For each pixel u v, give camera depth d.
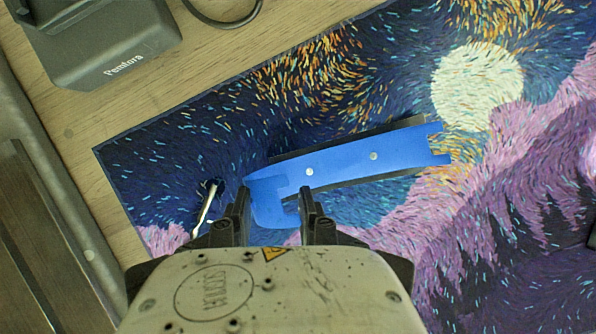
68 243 0.276
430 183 0.281
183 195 0.296
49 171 0.283
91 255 0.288
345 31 0.268
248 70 0.281
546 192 0.275
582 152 0.269
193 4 0.279
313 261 0.106
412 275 0.121
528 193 0.276
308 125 0.283
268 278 0.091
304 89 0.280
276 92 0.282
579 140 0.267
